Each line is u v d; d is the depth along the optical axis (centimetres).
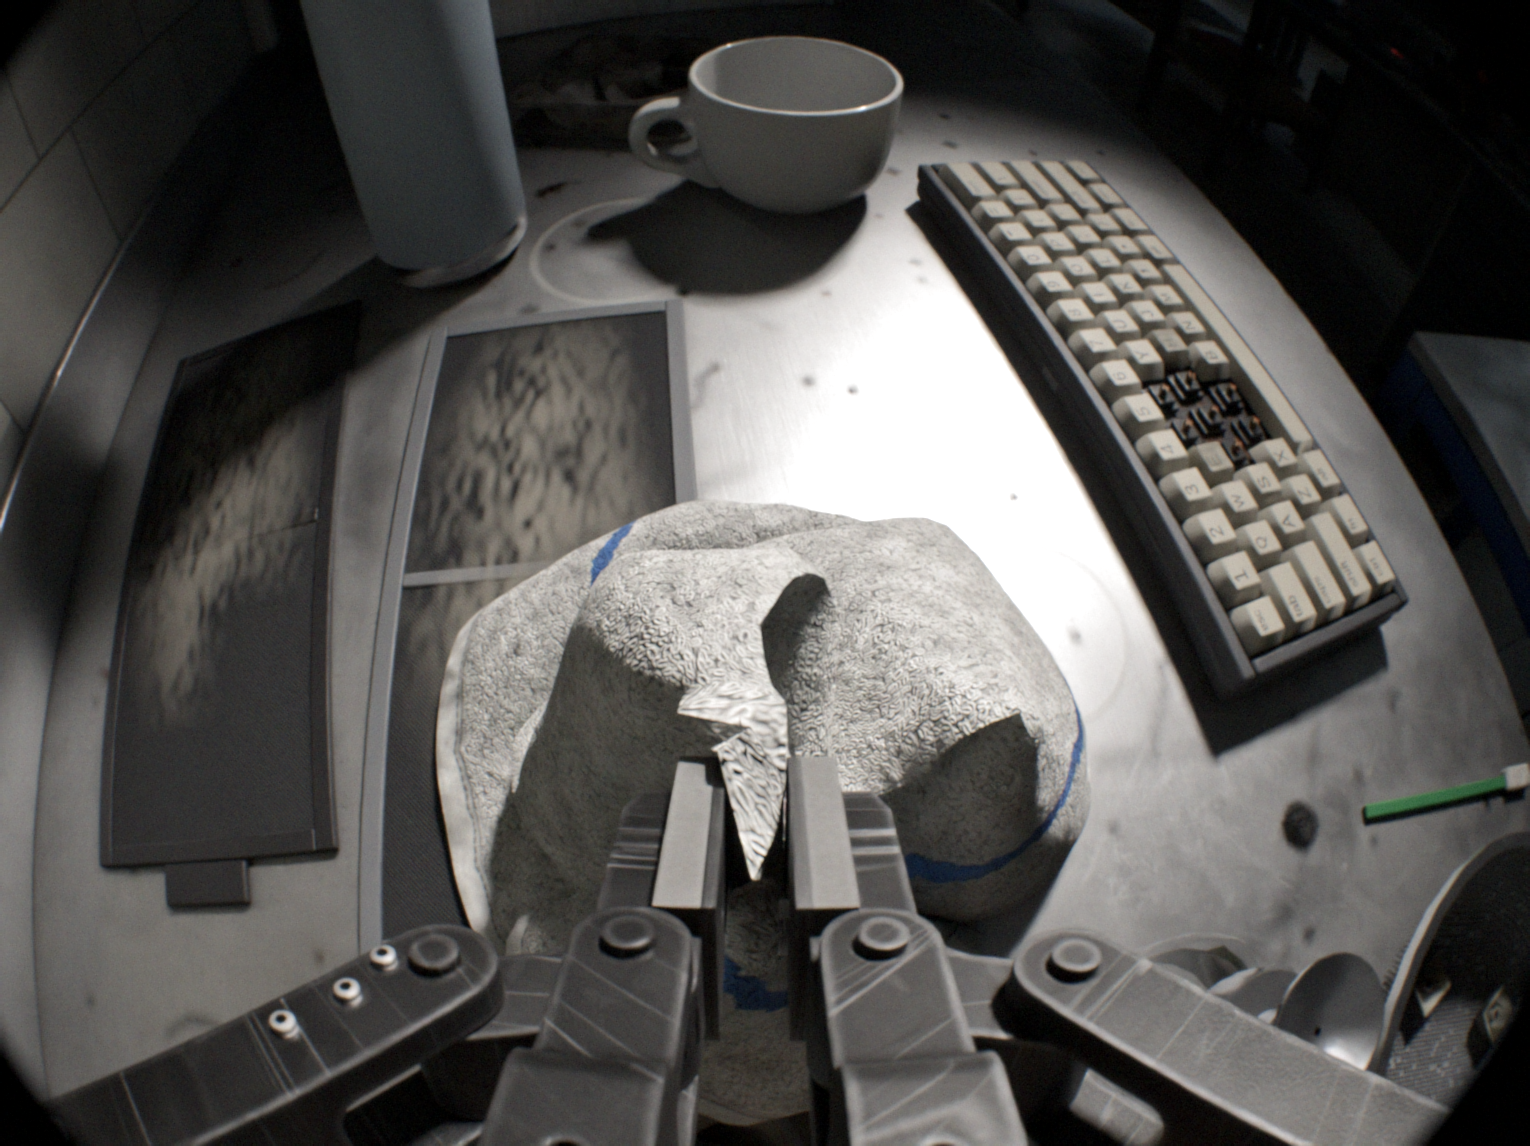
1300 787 23.4
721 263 37.4
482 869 22.1
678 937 7.4
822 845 9.1
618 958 7.0
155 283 36.7
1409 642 26.3
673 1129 5.4
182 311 38.0
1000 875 17.6
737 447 31.3
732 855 11.3
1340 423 32.9
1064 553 28.7
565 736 16.9
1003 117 47.1
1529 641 122.0
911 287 36.5
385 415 32.5
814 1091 7.4
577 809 17.4
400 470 30.9
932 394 32.8
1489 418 33.1
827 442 31.4
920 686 15.9
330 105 27.8
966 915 19.4
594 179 41.9
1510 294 105.2
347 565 28.5
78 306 29.3
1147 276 33.5
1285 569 24.9
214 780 23.5
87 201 28.7
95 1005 18.3
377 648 26.3
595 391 32.6
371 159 29.5
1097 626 27.1
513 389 32.7
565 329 34.6
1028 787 15.7
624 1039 6.0
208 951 20.4
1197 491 26.7
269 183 45.3
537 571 27.9
